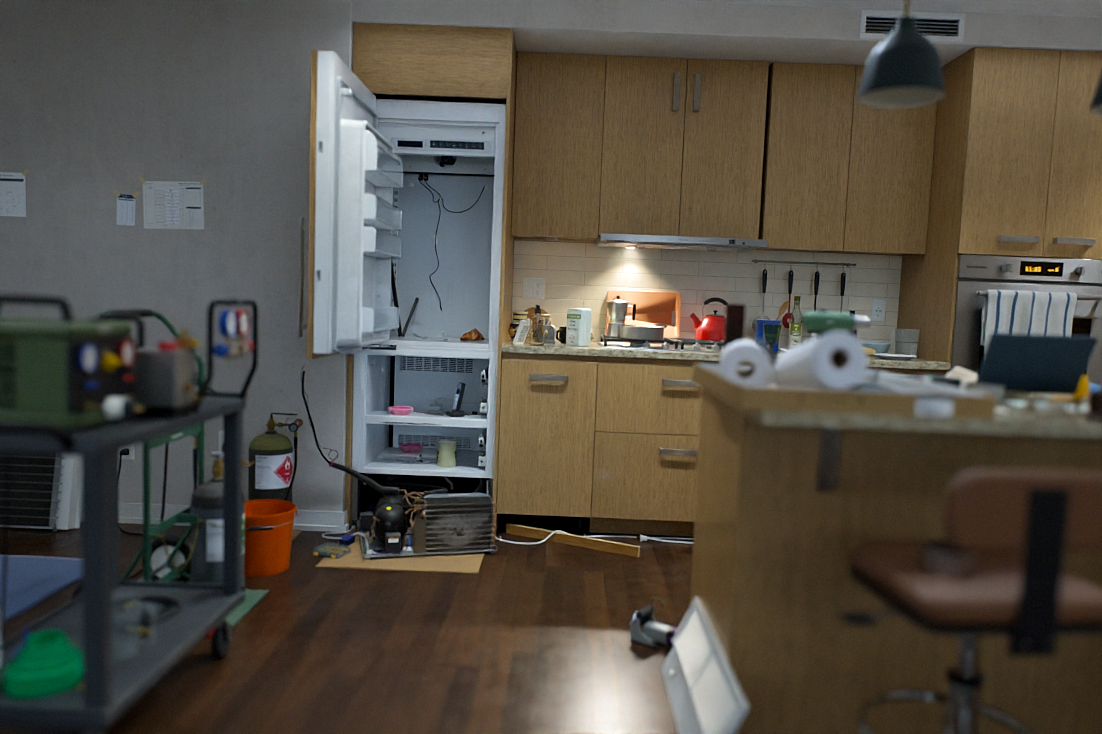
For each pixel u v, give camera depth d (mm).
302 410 3832
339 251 3164
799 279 4419
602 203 4104
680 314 4440
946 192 3919
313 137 3064
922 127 4061
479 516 3582
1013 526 1386
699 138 4073
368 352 3877
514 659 2562
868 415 1723
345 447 3885
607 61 4045
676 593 3209
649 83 4053
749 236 4112
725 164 4083
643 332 3947
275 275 3780
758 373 1971
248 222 3760
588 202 4104
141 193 3753
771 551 2055
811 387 1744
